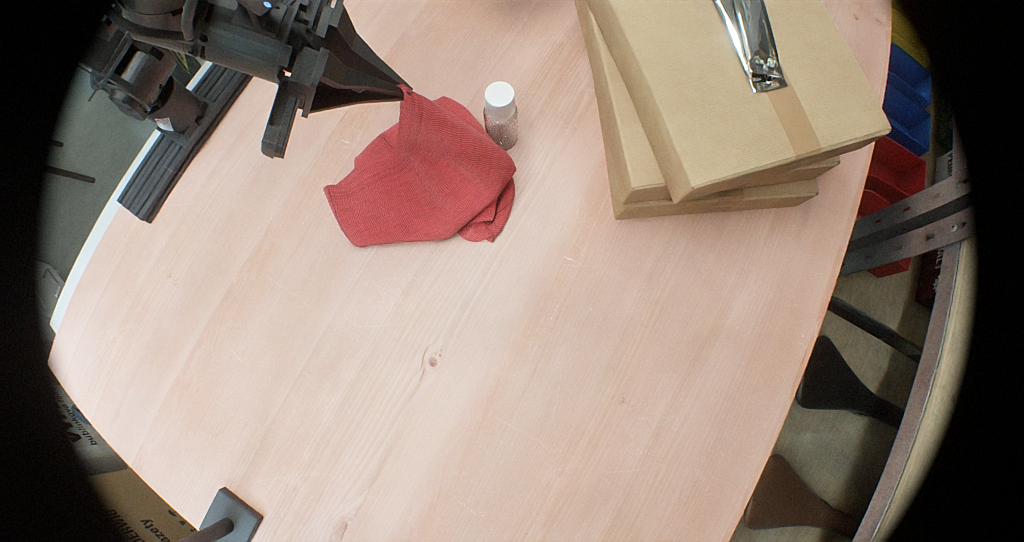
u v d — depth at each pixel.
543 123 0.506
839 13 0.539
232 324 0.462
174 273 0.477
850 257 0.512
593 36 0.428
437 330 0.455
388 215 0.463
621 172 0.411
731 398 0.431
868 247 0.482
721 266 0.462
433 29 0.541
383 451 0.429
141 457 0.429
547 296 0.460
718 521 0.404
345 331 0.457
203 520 0.403
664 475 0.416
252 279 0.473
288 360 0.452
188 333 0.461
